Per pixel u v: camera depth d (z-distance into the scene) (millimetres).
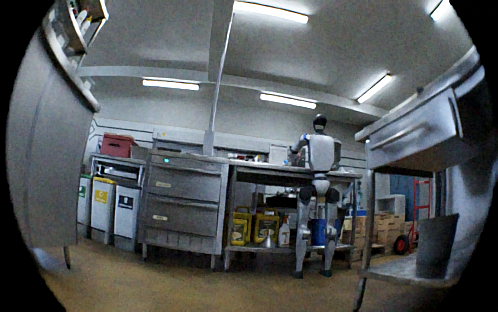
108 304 581
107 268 1042
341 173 1968
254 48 3873
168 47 3877
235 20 3217
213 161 1798
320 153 1807
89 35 3169
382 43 3158
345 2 2540
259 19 3166
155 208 1606
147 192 1649
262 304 985
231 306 927
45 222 547
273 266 2001
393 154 713
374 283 1186
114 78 4395
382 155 778
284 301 1035
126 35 3414
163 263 1591
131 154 2377
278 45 3735
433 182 3547
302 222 1739
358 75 4218
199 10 3000
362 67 3941
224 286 1260
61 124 702
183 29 3417
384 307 723
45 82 509
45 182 587
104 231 1643
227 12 2802
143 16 3006
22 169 403
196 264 1780
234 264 1981
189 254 2186
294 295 1138
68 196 790
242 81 4753
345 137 6364
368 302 858
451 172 1029
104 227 1696
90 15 1082
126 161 2284
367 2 2408
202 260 1987
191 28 3401
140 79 4495
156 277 1186
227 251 1668
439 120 491
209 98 5831
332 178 1981
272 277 1578
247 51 3970
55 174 675
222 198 1739
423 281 437
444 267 449
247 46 3832
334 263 2090
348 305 878
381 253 2205
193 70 4627
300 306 948
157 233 1595
